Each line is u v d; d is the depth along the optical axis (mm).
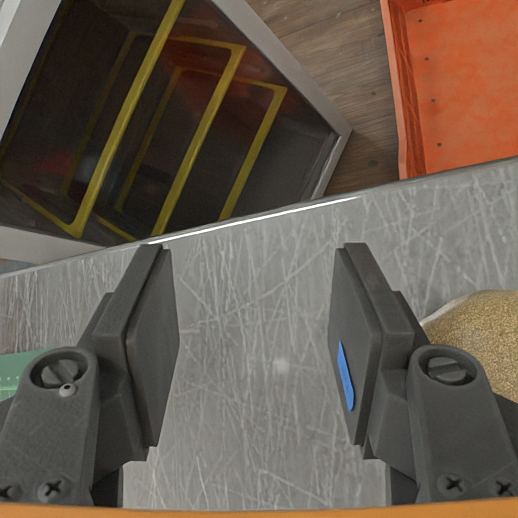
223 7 628
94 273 223
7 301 261
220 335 180
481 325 100
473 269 136
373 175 1090
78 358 72
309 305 162
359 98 1136
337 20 1201
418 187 148
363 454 85
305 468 154
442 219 143
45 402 60
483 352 97
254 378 169
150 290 87
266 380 167
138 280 88
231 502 166
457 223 140
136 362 76
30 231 542
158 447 188
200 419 179
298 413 158
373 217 155
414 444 59
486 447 53
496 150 945
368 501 141
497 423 56
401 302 96
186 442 181
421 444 55
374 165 1092
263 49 736
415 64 1067
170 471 183
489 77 971
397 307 79
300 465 155
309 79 880
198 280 189
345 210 161
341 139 1093
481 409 59
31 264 1750
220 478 170
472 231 138
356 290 87
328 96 1183
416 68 1063
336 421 151
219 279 184
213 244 188
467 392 62
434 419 58
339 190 1130
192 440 179
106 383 72
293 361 162
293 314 165
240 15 661
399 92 875
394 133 1077
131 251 211
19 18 420
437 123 1016
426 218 146
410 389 66
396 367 75
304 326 162
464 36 1011
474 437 54
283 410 162
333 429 151
